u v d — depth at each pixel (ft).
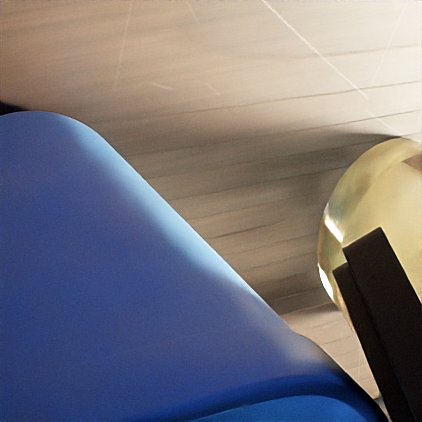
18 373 0.238
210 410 0.221
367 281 0.252
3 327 0.262
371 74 0.604
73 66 0.505
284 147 0.595
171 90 0.539
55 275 0.292
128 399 0.220
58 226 0.331
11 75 0.490
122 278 0.289
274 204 0.611
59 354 0.246
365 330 0.244
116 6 0.502
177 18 0.522
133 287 0.283
